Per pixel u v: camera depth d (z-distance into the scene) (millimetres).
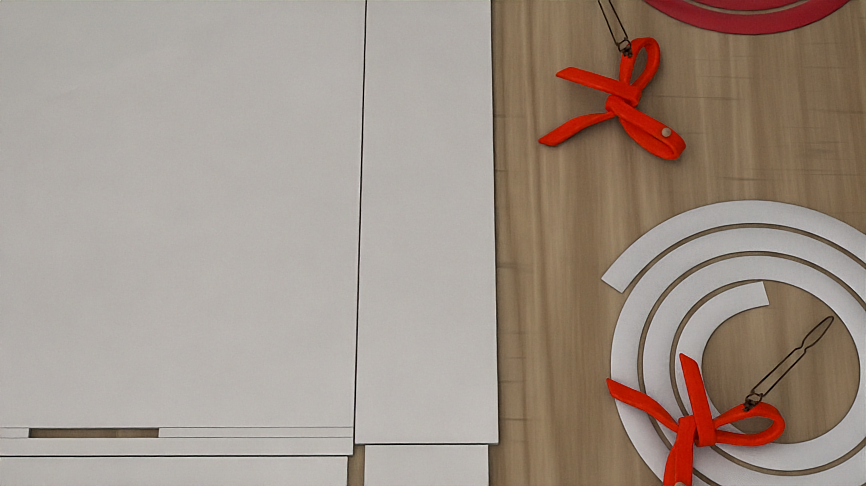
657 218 560
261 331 539
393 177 567
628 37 597
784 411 525
